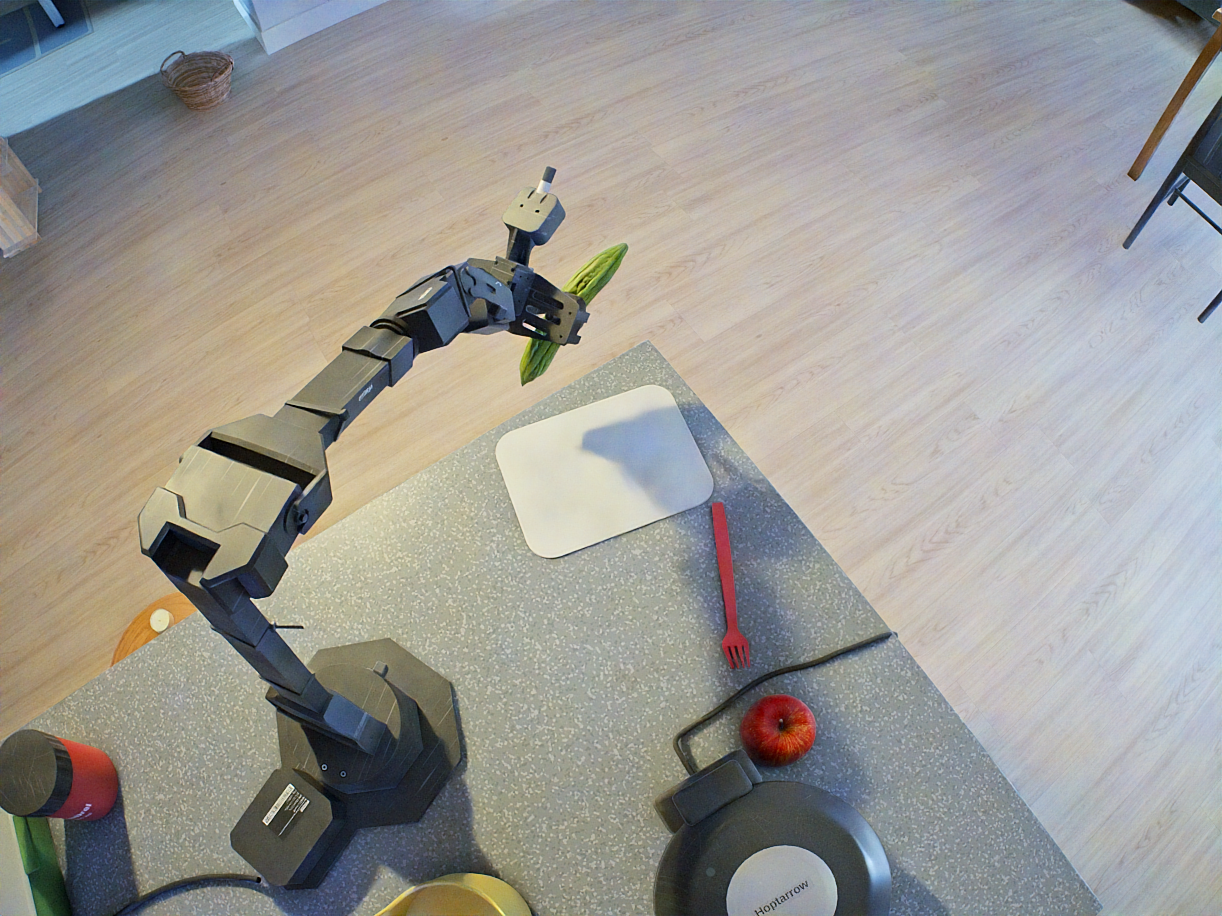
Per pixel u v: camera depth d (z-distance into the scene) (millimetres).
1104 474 1957
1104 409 2049
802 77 2672
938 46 2818
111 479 1952
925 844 746
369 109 2604
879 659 839
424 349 623
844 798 772
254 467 496
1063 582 1823
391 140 2519
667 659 842
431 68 2706
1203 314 2178
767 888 628
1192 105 2777
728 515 916
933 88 2677
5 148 2268
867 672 833
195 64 2655
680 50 2737
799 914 617
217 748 787
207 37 2934
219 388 2079
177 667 827
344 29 2871
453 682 830
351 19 2906
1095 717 1665
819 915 616
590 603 870
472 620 861
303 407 528
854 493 1936
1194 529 1879
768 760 745
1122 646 1741
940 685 1719
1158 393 2077
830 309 2186
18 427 2032
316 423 520
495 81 2655
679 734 797
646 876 740
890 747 795
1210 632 1744
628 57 2714
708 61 2706
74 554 1850
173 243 2342
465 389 2069
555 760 794
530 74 2670
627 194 2382
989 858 734
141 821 742
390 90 2652
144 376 2104
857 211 2361
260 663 545
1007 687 1710
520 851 751
